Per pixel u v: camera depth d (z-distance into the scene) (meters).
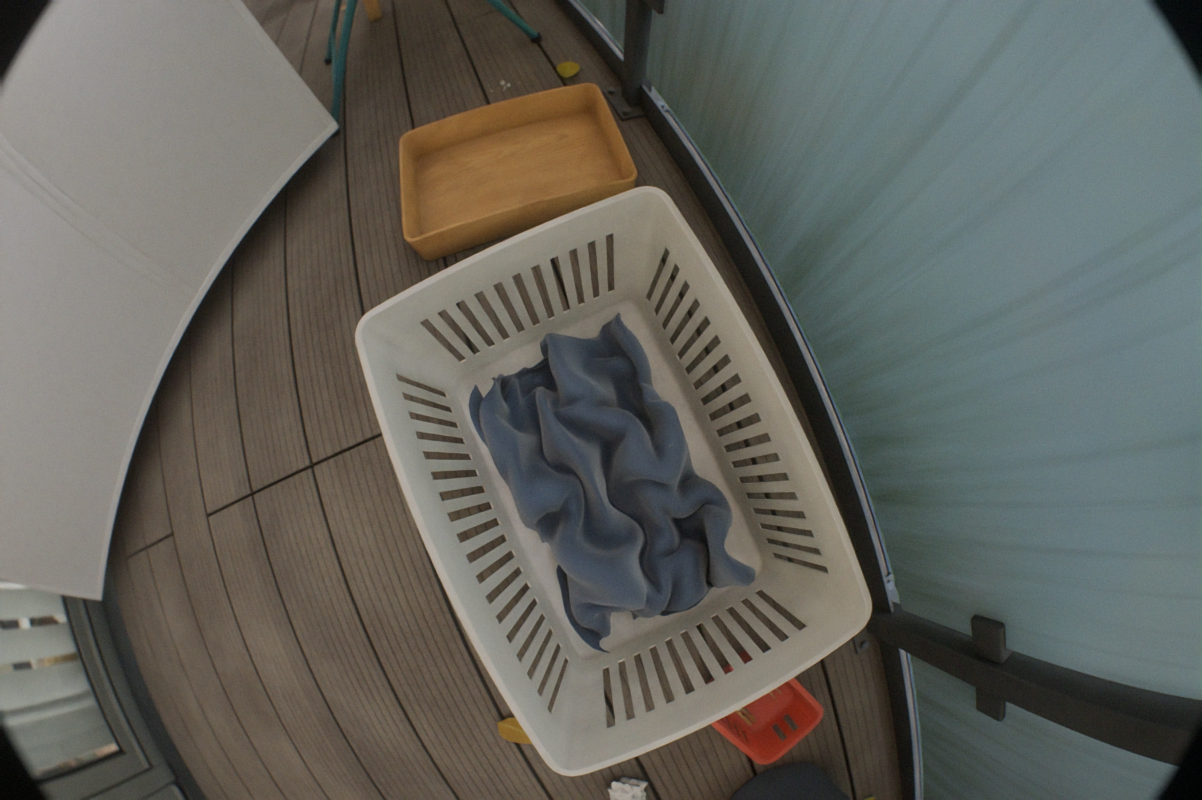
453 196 0.560
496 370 0.514
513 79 0.614
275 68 0.347
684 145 0.521
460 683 0.445
